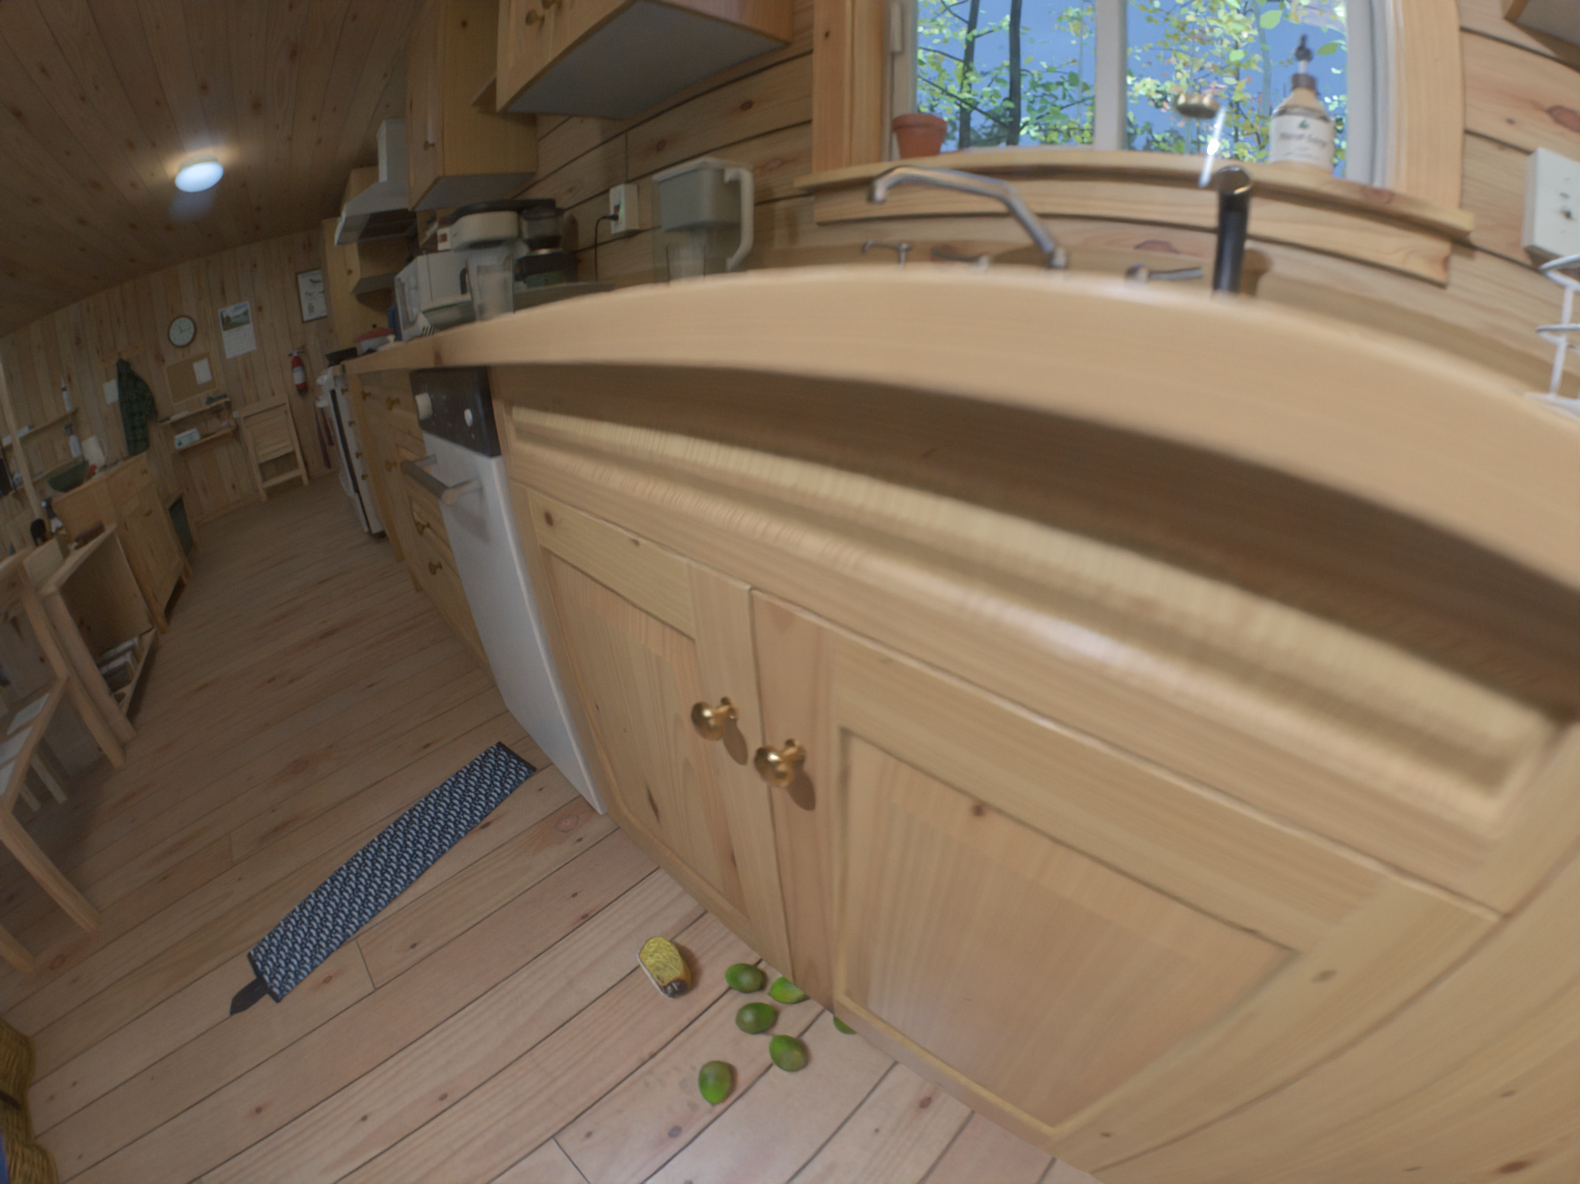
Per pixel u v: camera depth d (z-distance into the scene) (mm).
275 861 802
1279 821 196
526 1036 651
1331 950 189
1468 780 136
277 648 1485
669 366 330
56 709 706
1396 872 161
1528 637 106
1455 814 138
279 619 1658
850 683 339
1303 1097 220
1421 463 97
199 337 2401
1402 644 146
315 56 870
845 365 202
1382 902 166
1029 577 236
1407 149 296
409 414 947
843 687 345
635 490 416
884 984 501
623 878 932
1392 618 142
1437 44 201
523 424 520
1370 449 105
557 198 1262
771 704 406
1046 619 245
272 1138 364
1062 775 263
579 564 544
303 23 669
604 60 663
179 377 2370
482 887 872
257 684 1301
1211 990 252
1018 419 209
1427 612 132
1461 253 316
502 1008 682
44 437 1452
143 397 2142
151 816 774
